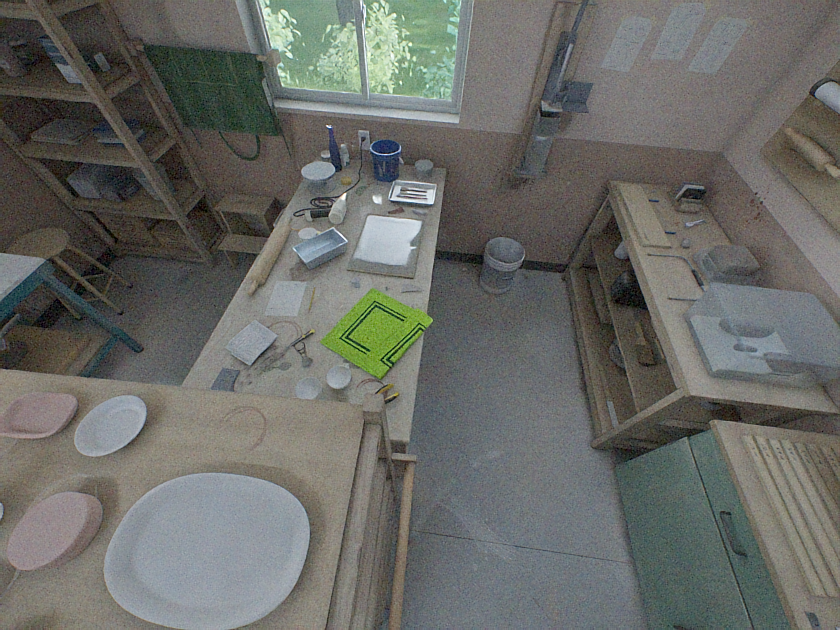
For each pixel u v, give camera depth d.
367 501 0.606
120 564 0.518
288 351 1.381
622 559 1.701
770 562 1.011
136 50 1.841
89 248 2.620
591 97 1.825
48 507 0.545
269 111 2.013
